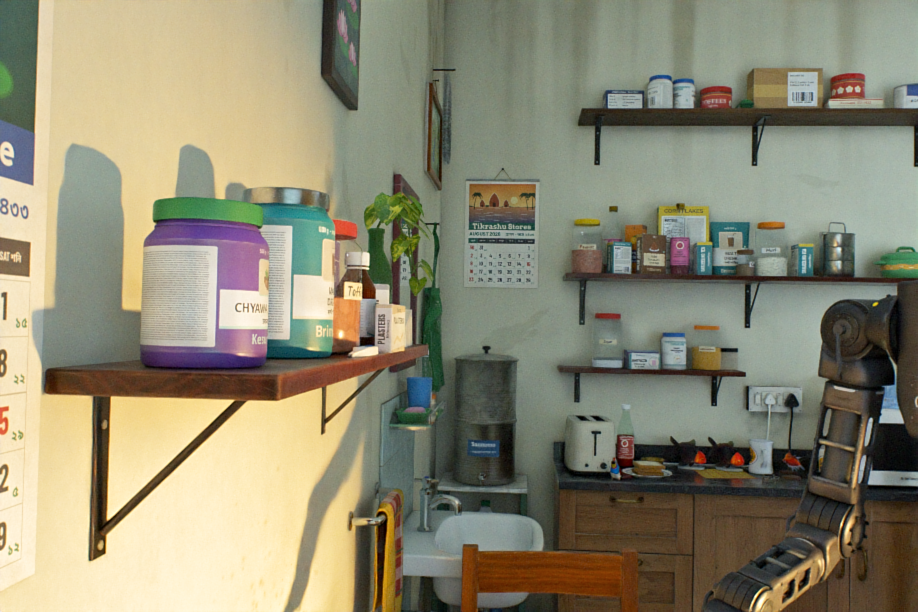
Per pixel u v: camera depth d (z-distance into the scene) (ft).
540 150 10.818
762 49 10.624
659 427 10.604
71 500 2.001
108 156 2.148
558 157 10.797
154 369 1.903
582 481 9.169
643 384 10.634
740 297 10.566
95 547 2.098
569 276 10.027
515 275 10.786
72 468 2.003
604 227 10.726
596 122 10.558
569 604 9.236
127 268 2.264
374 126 5.952
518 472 10.732
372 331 3.390
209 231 1.949
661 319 10.638
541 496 10.700
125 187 2.243
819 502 4.148
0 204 1.680
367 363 2.868
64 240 1.949
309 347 2.578
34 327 1.806
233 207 1.987
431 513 7.357
